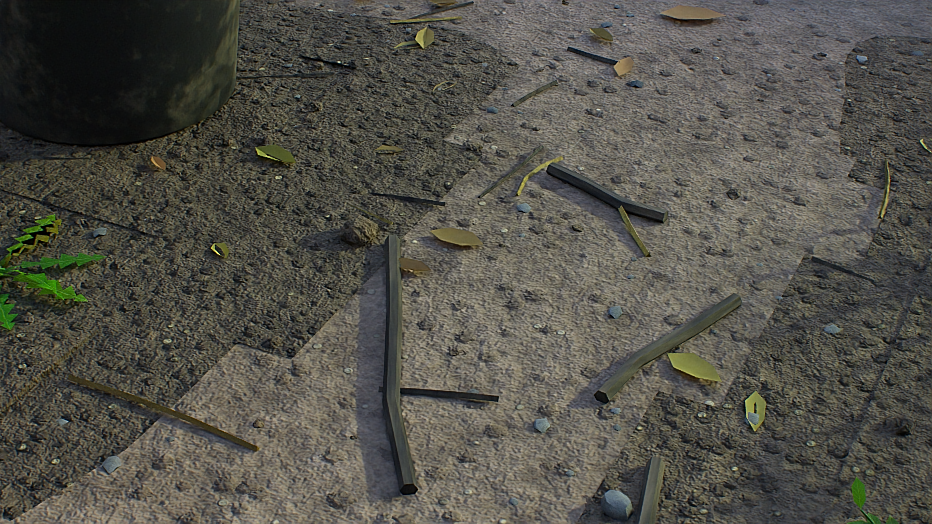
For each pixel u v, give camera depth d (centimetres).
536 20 106.9
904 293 78.8
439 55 101.6
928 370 72.9
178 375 72.1
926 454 67.7
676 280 79.8
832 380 72.5
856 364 73.6
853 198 87.2
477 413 70.3
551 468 67.1
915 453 67.7
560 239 83.0
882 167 90.1
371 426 69.3
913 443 68.3
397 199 86.1
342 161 89.3
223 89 93.6
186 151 90.1
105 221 83.4
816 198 87.1
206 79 91.3
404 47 102.5
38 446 67.5
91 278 78.8
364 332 75.5
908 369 73.0
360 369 72.9
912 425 68.9
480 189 87.4
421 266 80.0
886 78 100.0
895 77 100.1
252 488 65.7
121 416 69.5
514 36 104.6
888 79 99.9
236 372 72.5
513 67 100.7
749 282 79.8
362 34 104.2
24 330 74.5
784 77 100.1
